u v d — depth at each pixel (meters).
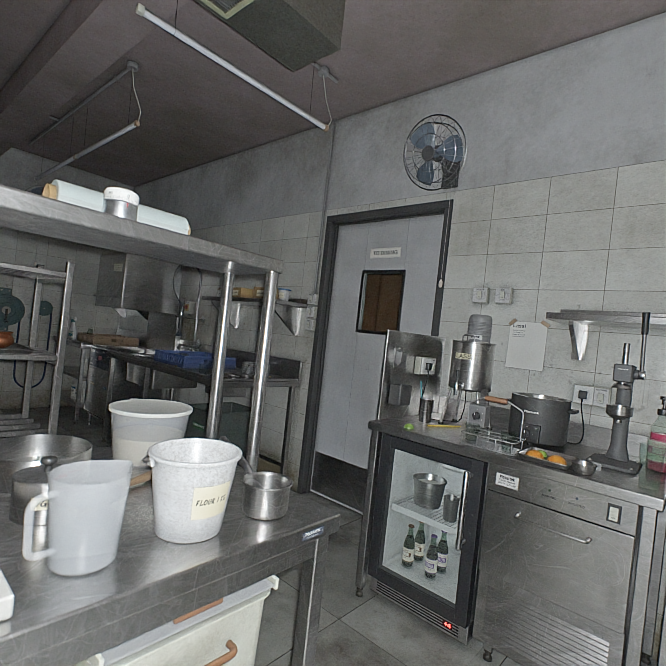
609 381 2.050
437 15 2.180
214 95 3.189
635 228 2.024
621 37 2.117
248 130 3.701
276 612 1.909
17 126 3.607
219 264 1.058
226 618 0.826
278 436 3.545
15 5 2.451
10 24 2.626
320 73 2.715
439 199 2.717
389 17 2.229
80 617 0.570
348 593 2.108
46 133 4.254
